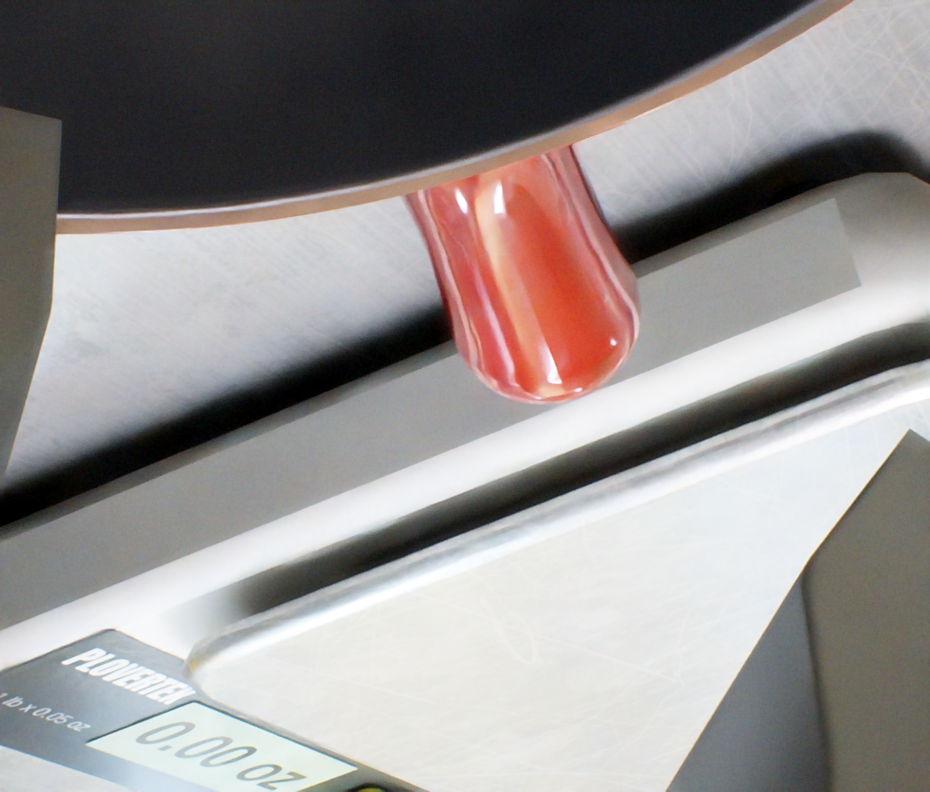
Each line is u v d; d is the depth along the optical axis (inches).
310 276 17.38
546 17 12.31
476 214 13.17
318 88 12.41
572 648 19.59
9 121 5.85
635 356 17.21
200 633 19.15
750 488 17.34
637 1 12.14
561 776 22.66
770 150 17.12
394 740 20.73
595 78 12.16
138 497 18.72
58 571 18.83
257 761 22.12
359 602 17.84
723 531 17.98
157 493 18.66
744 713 5.46
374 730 20.39
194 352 18.04
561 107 12.20
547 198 13.35
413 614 18.19
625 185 17.14
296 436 18.26
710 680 21.03
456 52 12.39
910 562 5.60
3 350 4.99
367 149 12.32
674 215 17.67
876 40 16.13
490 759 21.75
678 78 12.00
